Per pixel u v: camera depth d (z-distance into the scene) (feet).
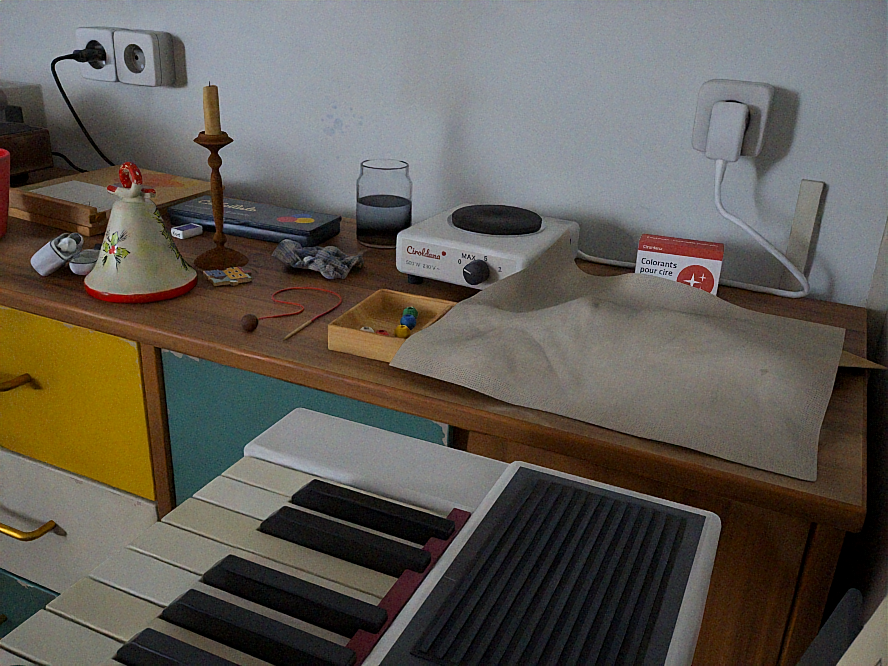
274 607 1.187
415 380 2.241
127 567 1.252
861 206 2.882
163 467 2.726
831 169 2.883
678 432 1.984
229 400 2.521
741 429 1.986
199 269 2.985
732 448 1.942
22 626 1.132
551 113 3.230
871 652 0.460
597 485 1.467
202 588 1.217
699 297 2.832
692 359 2.168
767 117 2.799
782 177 2.958
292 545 1.318
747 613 2.080
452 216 2.974
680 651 1.110
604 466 2.110
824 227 2.955
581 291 2.925
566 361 2.239
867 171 2.838
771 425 1.998
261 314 2.622
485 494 1.449
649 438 1.989
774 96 2.881
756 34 2.839
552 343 2.271
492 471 1.519
